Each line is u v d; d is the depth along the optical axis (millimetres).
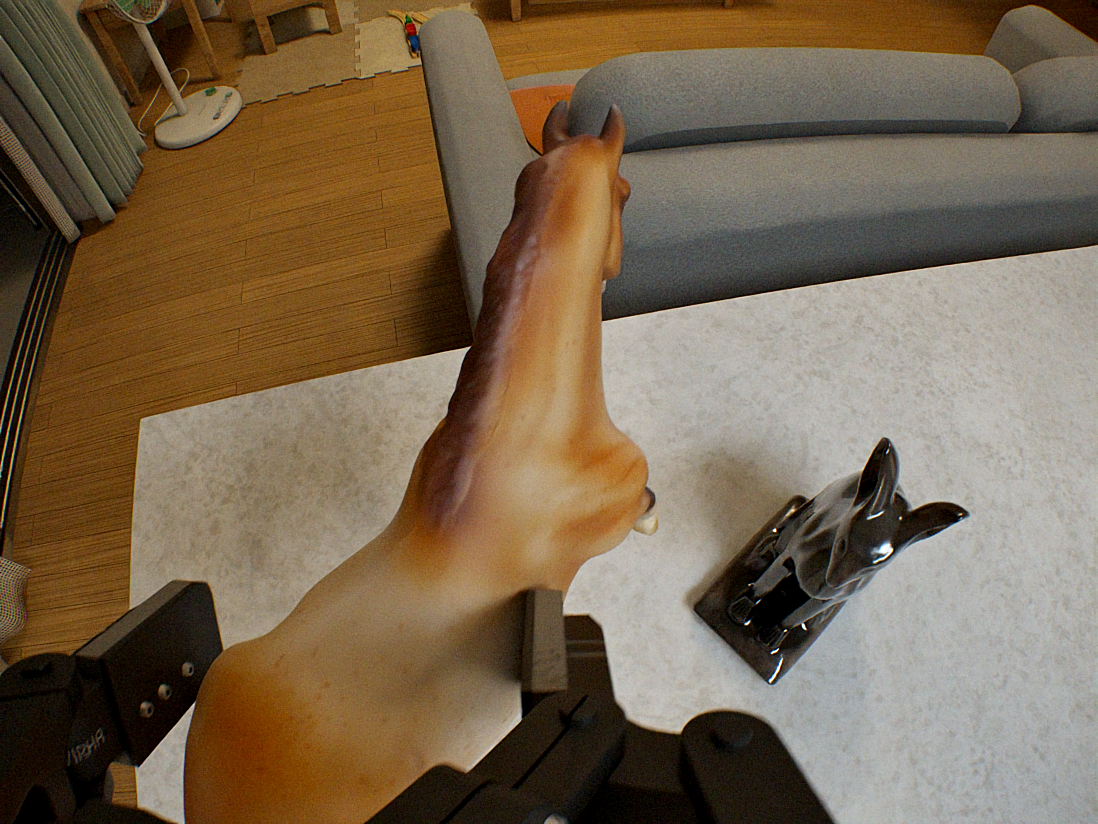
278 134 1745
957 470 332
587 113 601
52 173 1405
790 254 628
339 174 1629
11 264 1542
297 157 1679
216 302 1416
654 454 342
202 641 113
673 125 590
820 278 678
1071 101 640
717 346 376
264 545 319
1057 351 374
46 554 1100
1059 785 241
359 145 1691
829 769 257
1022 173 608
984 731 258
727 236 585
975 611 290
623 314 662
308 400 363
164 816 246
